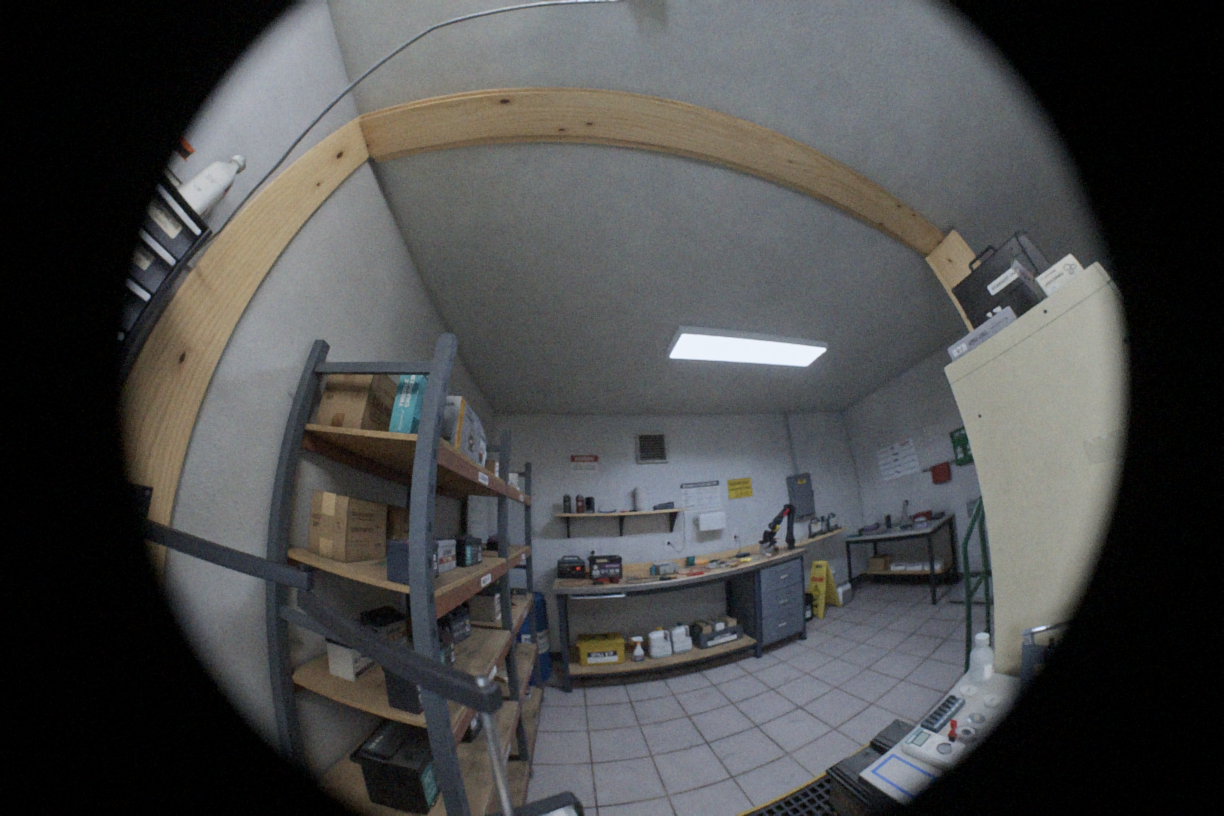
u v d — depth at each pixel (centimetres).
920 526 172.9
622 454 289.9
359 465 75.7
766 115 64.9
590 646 169.6
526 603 138.7
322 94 30.6
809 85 51.7
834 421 347.0
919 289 132.6
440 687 14.2
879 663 98.3
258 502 33.4
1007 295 36.1
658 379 240.6
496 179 85.4
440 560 62.5
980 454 37.4
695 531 266.5
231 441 28.4
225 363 27.3
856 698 77.9
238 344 30.5
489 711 13.1
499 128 65.4
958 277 85.8
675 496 279.3
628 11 38.2
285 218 36.1
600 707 123.4
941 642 82.5
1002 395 32.8
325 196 47.3
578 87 59.2
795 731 72.0
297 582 19.7
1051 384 21.1
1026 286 30.1
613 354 202.9
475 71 48.5
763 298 153.7
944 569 145.1
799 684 112.8
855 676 97.4
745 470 300.5
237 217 22.9
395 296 101.5
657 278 140.3
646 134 72.7
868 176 76.7
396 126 54.1
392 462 83.2
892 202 81.2
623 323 172.4
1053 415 20.4
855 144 66.2
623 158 83.7
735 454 306.8
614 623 218.0
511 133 67.8
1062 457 17.6
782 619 181.0
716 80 56.4
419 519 46.5
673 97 63.0
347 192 57.1
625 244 120.5
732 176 89.0
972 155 48.5
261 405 37.9
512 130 66.9
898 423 257.7
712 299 155.2
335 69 29.5
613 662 165.4
